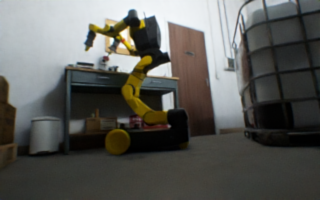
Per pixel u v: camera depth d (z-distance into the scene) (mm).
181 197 463
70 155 1564
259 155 971
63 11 2317
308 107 1231
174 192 502
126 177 698
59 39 2229
